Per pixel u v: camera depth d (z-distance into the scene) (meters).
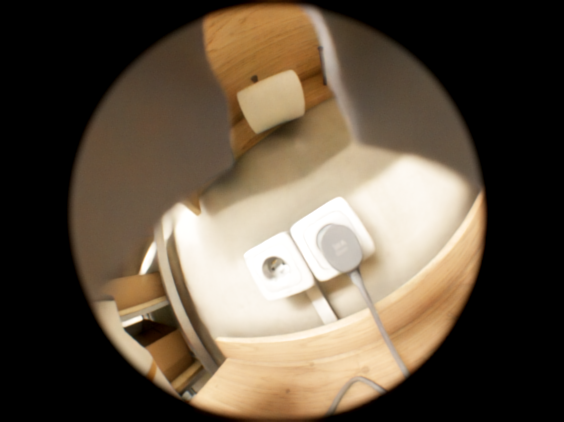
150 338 0.116
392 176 0.123
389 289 0.104
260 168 0.205
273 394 0.050
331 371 0.063
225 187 0.231
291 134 0.193
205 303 0.213
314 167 0.169
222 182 0.237
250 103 0.114
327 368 0.070
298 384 0.060
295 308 0.147
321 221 0.118
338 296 0.129
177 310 0.180
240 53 0.097
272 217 0.182
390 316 0.074
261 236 0.184
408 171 0.113
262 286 0.131
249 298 0.176
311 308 0.139
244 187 0.212
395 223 0.116
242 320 0.174
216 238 0.220
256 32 0.068
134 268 0.347
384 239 0.119
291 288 0.118
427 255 0.087
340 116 0.163
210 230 0.230
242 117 0.227
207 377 0.185
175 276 0.275
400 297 0.075
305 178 0.172
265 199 0.191
